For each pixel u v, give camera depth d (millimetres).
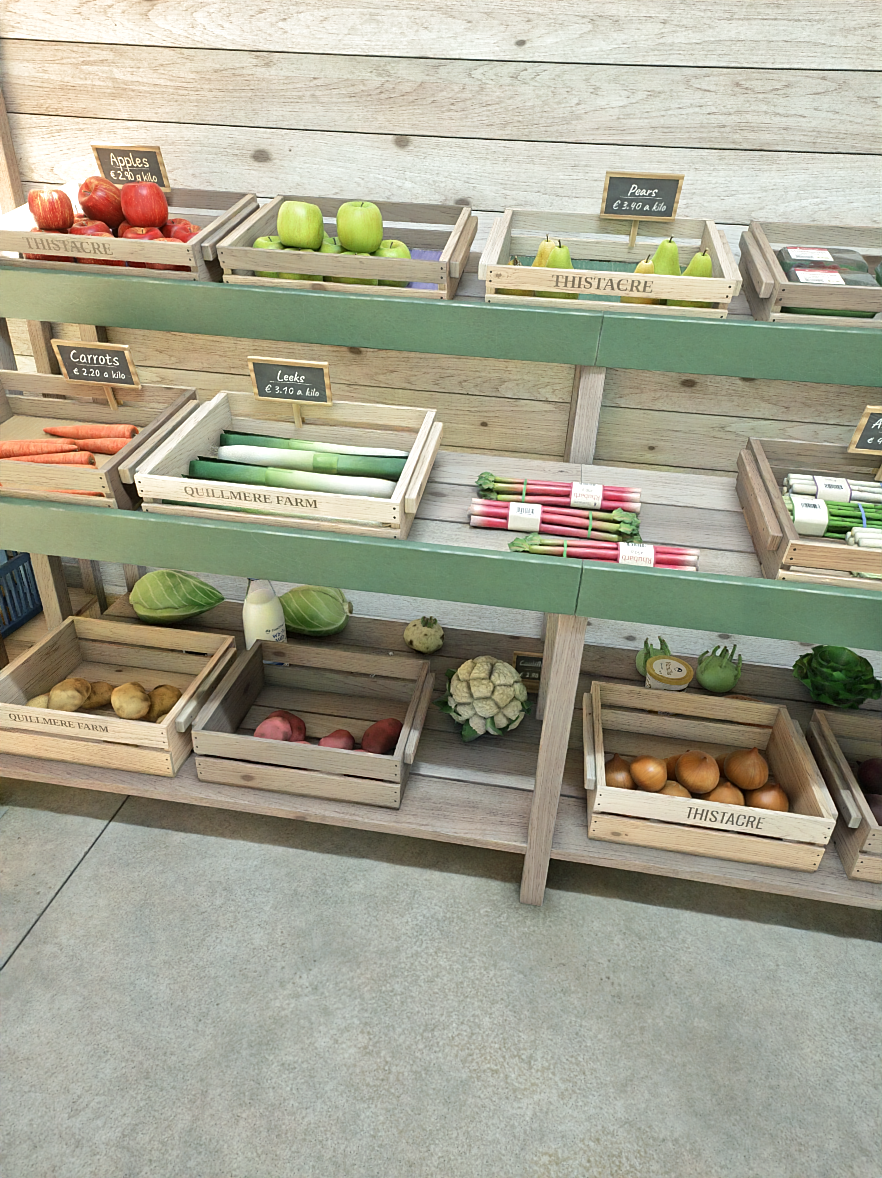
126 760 1325
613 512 1075
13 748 1353
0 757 1362
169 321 1243
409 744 1277
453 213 1353
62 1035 1071
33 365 1721
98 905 1258
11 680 1400
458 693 1447
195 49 1383
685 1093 1042
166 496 1011
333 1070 1045
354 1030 1094
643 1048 1092
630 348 1150
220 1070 1038
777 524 954
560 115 1344
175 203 1420
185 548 1035
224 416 1228
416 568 993
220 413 1212
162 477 997
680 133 1330
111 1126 974
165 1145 958
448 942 1226
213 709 1325
